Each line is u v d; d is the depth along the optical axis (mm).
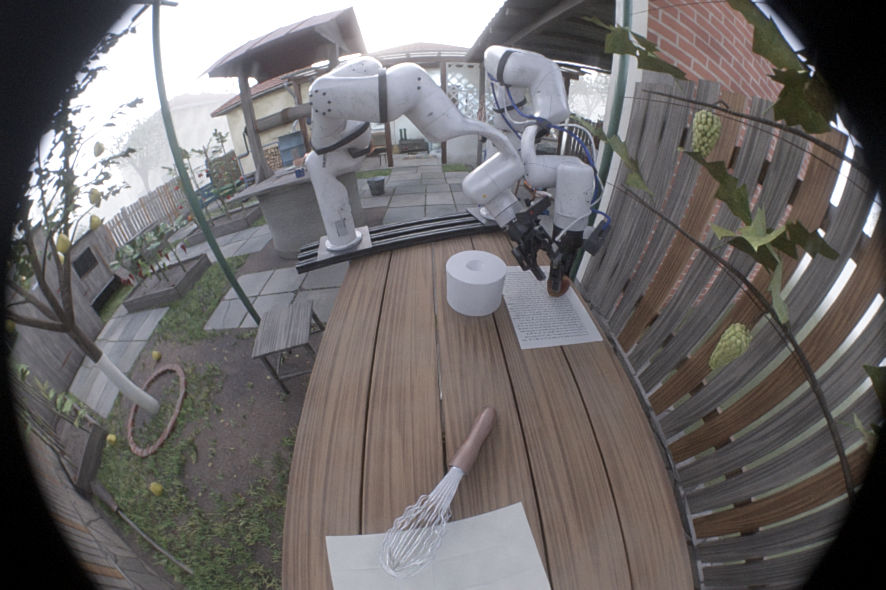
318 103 285
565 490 297
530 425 379
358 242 739
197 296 1823
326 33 965
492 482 316
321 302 1712
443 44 5887
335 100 278
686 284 630
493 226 840
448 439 367
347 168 586
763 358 322
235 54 730
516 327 534
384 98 268
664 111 502
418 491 307
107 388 871
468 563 230
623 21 342
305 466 319
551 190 3756
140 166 4566
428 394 424
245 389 1170
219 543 530
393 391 427
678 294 673
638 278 892
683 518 474
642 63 364
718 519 324
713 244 487
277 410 1104
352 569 214
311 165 517
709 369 529
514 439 363
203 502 648
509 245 789
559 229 463
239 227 2986
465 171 4457
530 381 439
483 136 423
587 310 572
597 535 237
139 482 522
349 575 206
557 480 310
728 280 447
